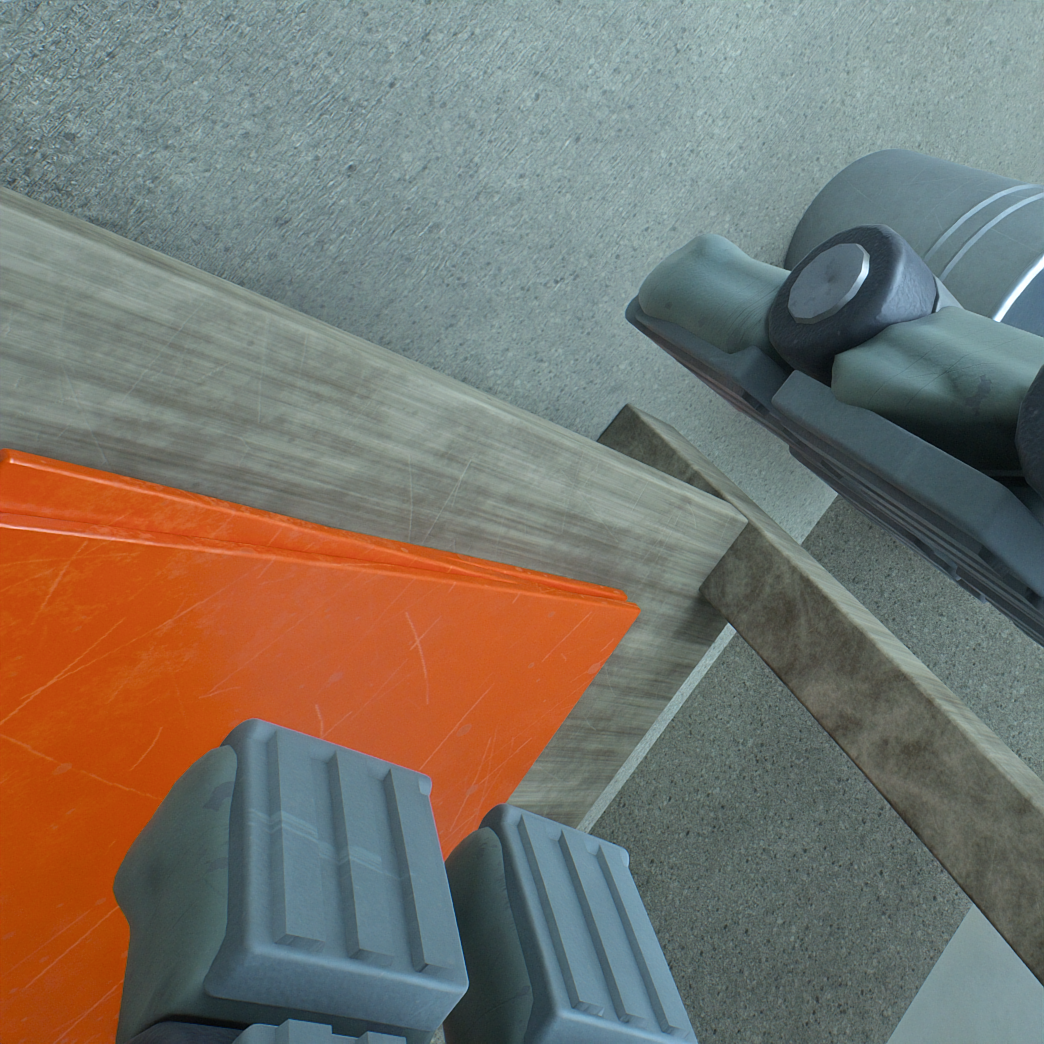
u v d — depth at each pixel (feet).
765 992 2.965
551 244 2.256
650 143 2.311
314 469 1.528
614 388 2.574
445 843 1.974
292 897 0.272
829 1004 2.879
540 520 1.867
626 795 3.399
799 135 2.611
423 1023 0.286
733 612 2.225
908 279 0.269
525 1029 0.312
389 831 0.324
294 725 1.615
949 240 2.401
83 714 1.396
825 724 2.029
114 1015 1.662
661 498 2.063
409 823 0.329
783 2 2.390
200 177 1.771
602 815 3.408
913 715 1.959
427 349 2.176
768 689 3.327
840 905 2.964
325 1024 0.274
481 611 1.756
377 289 2.046
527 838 0.370
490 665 1.832
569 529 1.927
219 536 1.423
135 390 1.329
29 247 1.199
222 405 1.402
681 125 2.346
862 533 3.409
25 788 1.398
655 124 2.297
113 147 1.683
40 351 1.250
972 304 2.260
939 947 2.811
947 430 0.233
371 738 1.729
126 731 1.445
